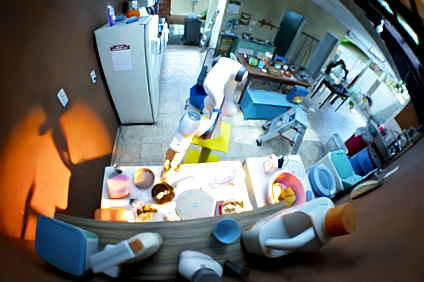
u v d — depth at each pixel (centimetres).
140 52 123.2
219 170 103.2
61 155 73.6
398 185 27.5
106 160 155.3
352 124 378.0
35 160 46.8
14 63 22.7
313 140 273.9
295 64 438.2
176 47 409.9
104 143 152.4
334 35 322.3
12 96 27.0
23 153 37.3
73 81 83.8
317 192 115.8
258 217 43.0
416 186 13.1
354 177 125.7
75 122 93.1
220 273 20.5
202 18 597.6
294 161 124.3
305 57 412.0
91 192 110.8
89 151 116.5
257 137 246.4
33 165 44.6
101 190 132.6
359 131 224.7
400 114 268.3
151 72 146.4
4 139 23.8
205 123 74.1
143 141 203.0
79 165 97.0
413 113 199.5
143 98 173.3
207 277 15.4
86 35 84.9
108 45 106.3
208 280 15.1
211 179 98.2
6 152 24.9
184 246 34.7
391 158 182.9
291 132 272.3
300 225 24.1
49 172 58.5
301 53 398.6
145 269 28.3
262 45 337.8
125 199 79.0
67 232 20.9
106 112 157.7
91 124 121.4
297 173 116.2
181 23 604.1
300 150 249.0
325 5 201.9
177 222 38.5
